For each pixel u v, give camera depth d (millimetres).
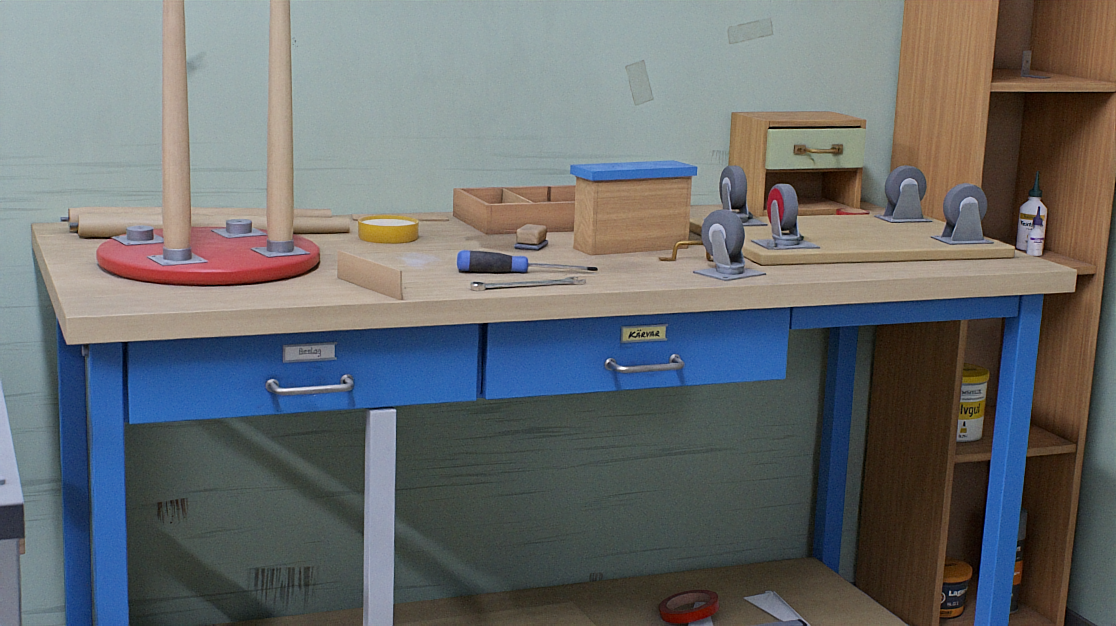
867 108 3109
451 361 2266
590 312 2285
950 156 2945
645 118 2953
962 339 2950
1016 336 2602
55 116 2596
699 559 3205
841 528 3209
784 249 2528
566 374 2333
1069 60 3068
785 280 2404
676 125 2978
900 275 2470
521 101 2863
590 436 3060
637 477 3115
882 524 3216
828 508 3187
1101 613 3166
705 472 3165
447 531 3001
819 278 2427
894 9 3081
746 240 2589
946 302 2542
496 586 3062
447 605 2937
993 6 2815
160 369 2126
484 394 2302
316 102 2737
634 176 2530
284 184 2301
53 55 2574
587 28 2876
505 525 3040
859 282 2429
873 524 3247
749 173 2936
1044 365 3179
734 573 3133
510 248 2559
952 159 2940
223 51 2665
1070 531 3139
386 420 2247
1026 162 3202
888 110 3126
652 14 2913
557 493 3063
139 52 2619
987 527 2698
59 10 2563
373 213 2815
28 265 2633
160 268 2215
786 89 3040
